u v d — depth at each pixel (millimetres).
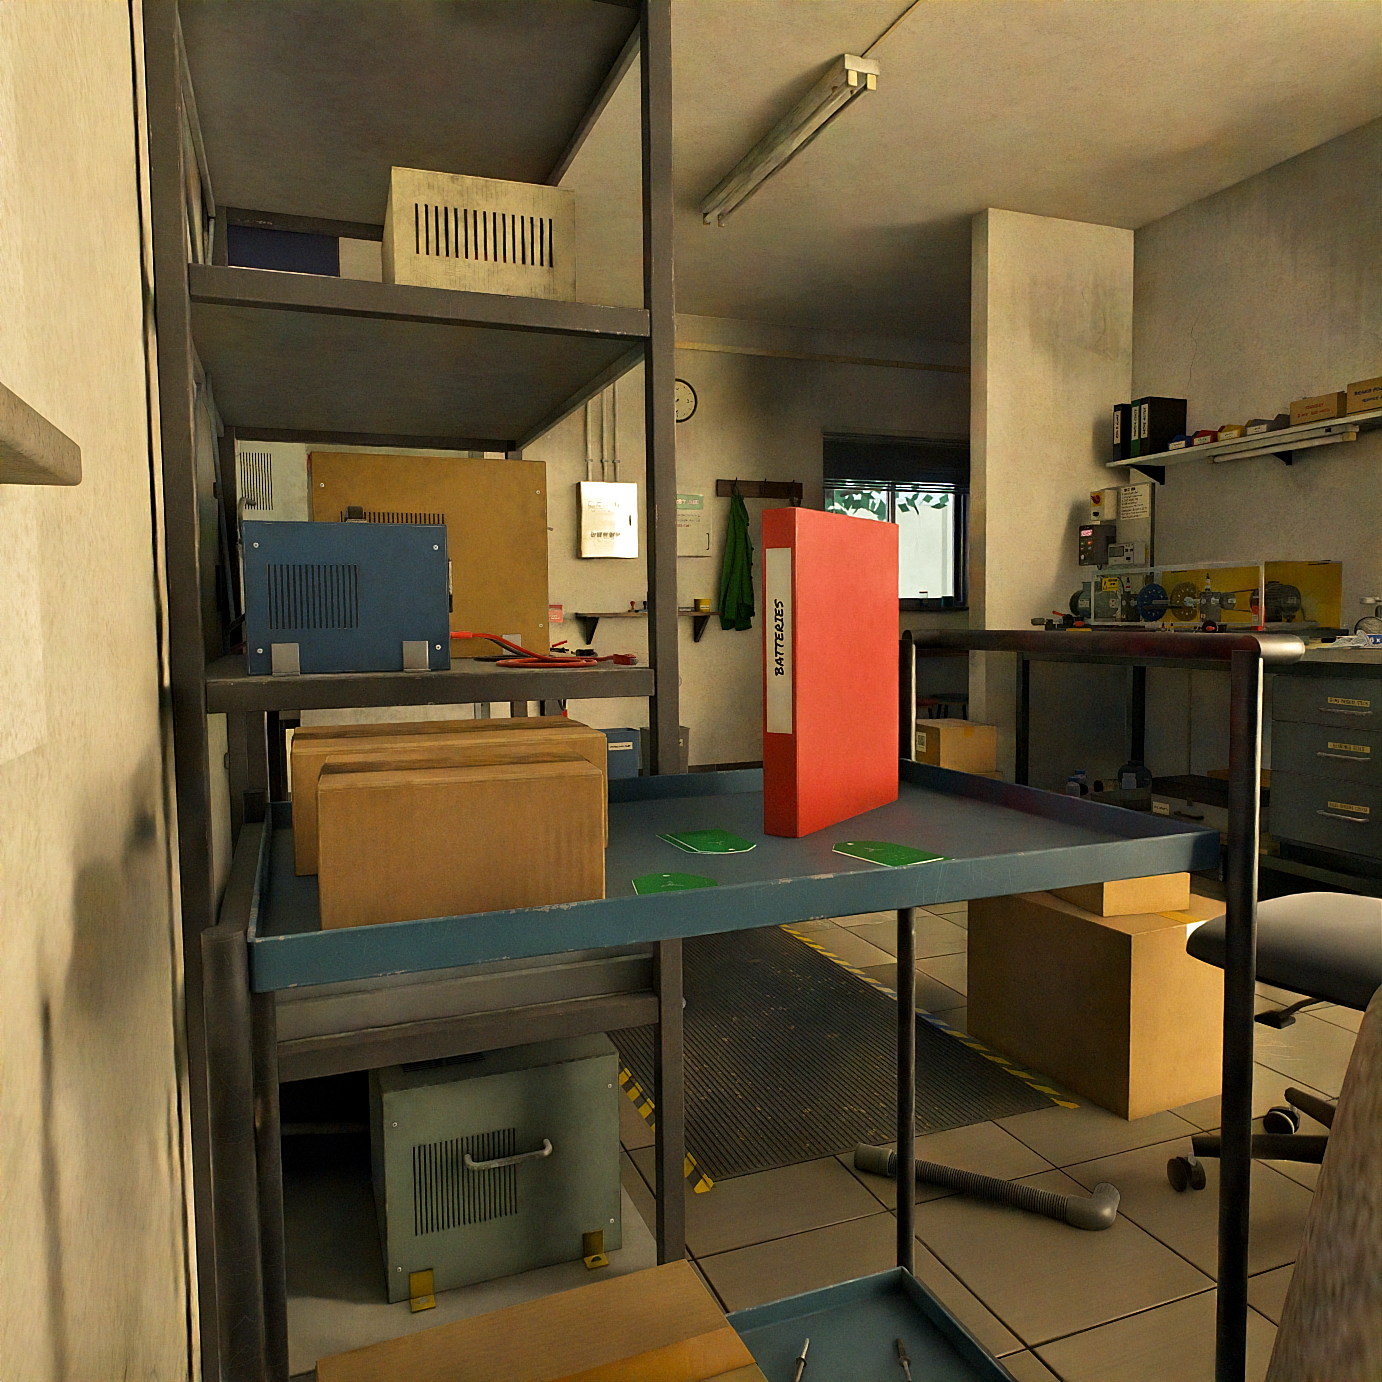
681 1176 1276
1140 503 4396
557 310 1162
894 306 5859
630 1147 1871
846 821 983
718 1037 2345
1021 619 4621
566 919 617
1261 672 781
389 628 1182
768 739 919
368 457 1490
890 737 1072
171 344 1024
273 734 3583
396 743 814
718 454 6088
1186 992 1991
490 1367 858
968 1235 1595
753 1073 2159
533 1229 1326
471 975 1218
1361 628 3432
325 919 619
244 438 1846
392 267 1204
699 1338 889
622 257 5010
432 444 1962
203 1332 1087
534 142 1578
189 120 1455
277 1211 998
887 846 868
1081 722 4775
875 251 4965
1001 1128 1928
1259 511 4158
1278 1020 1482
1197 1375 1299
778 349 6188
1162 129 3738
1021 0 2939
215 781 1711
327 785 616
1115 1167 1785
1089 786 4614
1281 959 1495
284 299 1061
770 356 6172
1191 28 3090
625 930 631
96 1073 671
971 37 3126
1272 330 4077
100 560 750
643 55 1195
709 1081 2124
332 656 1161
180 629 1042
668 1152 1268
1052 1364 1321
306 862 794
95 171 787
